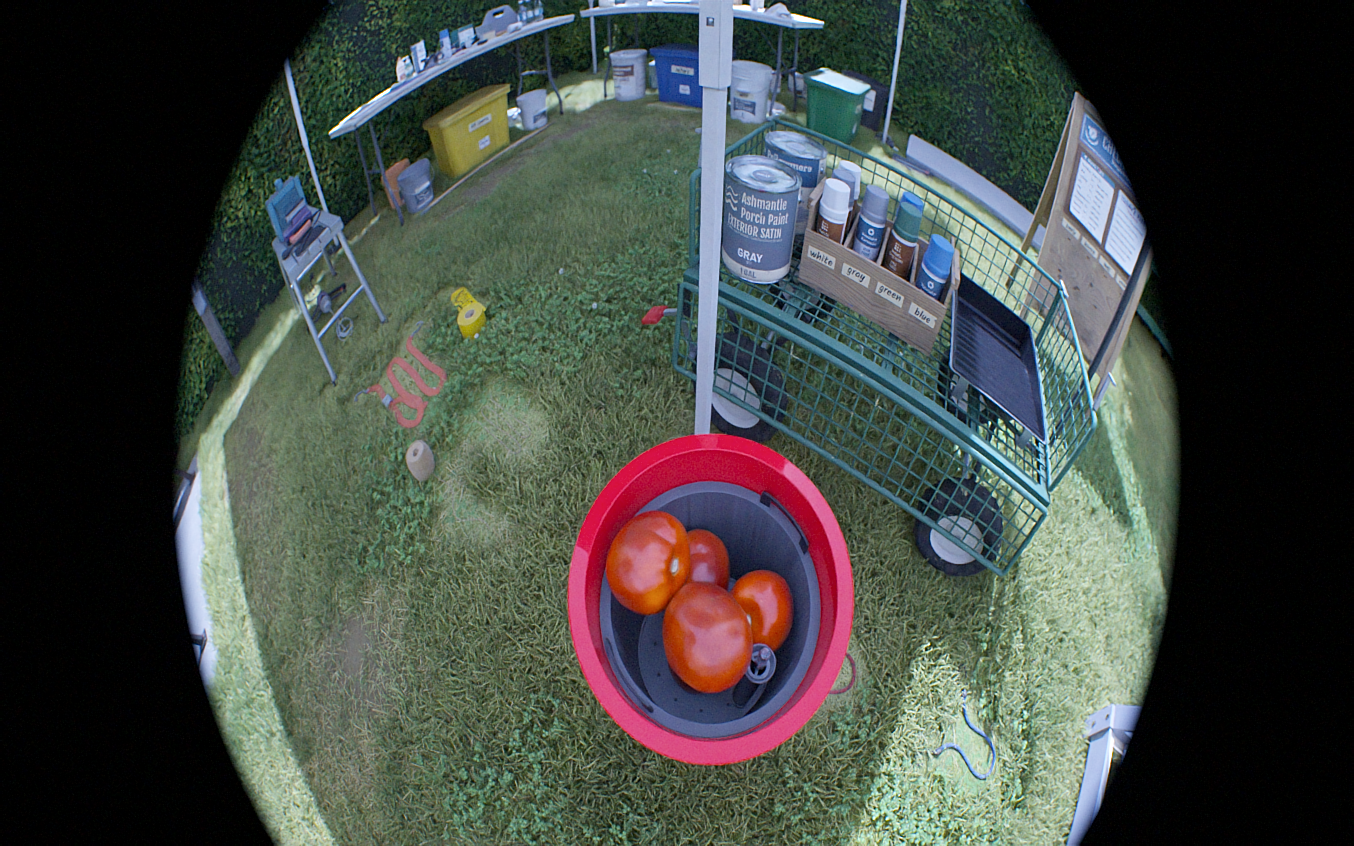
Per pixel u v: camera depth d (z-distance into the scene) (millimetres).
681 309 937
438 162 2221
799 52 2895
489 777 703
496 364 1300
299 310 1623
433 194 2151
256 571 884
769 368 885
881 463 1096
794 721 328
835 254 800
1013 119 1963
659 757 738
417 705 756
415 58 1722
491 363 1299
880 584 905
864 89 2061
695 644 351
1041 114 1687
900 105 2672
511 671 842
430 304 1460
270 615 817
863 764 700
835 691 808
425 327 1424
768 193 736
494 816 639
